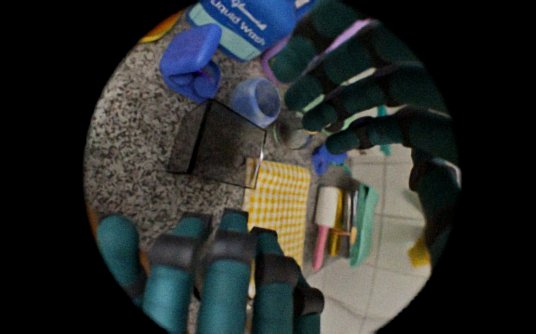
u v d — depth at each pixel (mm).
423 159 66
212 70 225
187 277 54
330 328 630
